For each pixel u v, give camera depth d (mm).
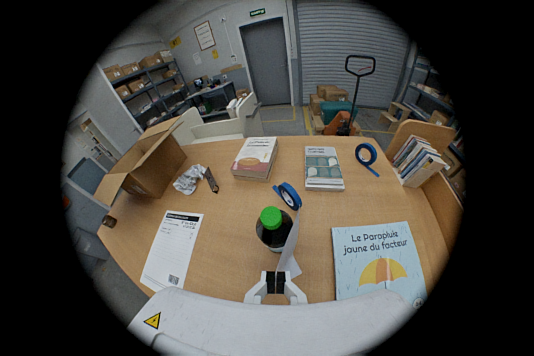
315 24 1470
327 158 435
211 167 576
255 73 2729
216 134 1059
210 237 355
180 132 943
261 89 3047
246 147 517
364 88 2144
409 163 399
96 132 2304
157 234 383
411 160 385
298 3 1231
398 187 324
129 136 1430
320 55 1916
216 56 2277
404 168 428
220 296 242
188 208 443
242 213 392
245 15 1548
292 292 85
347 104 1707
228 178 506
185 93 3074
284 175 461
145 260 318
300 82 2451
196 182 529
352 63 1841
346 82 2192
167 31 1708
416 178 361
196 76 2697
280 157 529
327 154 448
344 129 1516
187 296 68
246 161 458
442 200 274
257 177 445
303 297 77
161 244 354
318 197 377
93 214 1164
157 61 1749
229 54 2234
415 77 1296
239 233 350
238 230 357
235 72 2569
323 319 51
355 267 219
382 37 1227
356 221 301
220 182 500
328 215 334
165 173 544
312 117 2279
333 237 277
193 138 1102
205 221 395
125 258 324
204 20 1613
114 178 376
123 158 556
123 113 1119
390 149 477
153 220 431
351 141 517
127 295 779
